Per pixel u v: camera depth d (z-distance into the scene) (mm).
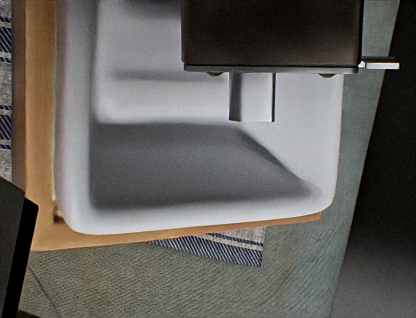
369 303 513
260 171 230
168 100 224
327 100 228
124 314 254
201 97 230
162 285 261
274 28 196
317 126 229
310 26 195
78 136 182
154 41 223
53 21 189
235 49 198
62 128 183
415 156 511
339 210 305
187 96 227
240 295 280
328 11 194
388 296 502
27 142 188
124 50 217
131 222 193
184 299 266
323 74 199
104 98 214
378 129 542
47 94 190
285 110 234
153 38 222
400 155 521
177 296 265
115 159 212
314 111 229
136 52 220
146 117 223
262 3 195
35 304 236
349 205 309
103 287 249
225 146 237
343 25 194
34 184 190
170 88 224
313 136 230
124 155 215
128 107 217
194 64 201
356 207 542
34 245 192
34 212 77
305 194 227
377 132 542
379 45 311
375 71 311
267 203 218
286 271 291
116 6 212
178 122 230
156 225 197
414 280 489
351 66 198
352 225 541
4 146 226
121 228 192
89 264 245
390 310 498
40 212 192
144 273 257
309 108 230
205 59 199
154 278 259
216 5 196
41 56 188
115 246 250
